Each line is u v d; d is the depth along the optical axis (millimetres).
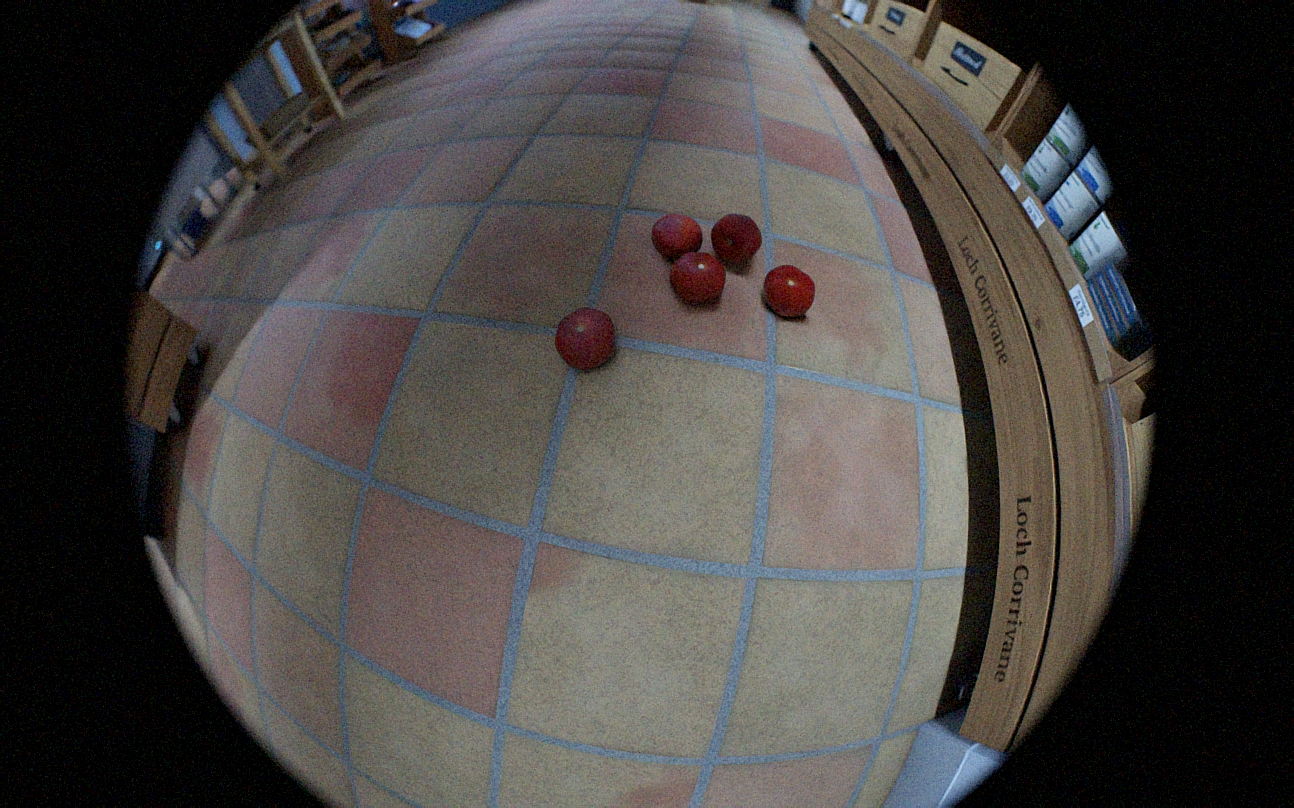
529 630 378
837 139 807
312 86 856
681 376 507
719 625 384
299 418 470
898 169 780
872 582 396
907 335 548
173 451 405
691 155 714
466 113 843
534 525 431
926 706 299
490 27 1516
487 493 442
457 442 466
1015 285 338
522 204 647
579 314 473
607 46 1094
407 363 513
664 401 493
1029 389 311
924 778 189
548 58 1040
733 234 517
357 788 204
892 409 492
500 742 309
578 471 456
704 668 362
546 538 425
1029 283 305
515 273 575
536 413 484
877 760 270
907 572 398
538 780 284
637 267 579
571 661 364
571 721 330
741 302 557
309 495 421
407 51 1526
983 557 391
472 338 527
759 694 345
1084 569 138
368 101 1069
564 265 581
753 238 512
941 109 433
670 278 530
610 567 412
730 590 401
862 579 400
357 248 619
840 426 482
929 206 562
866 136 846
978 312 436
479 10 1915
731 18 1546
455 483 445
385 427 473
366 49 1297
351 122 972
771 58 1119
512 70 995
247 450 438
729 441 473
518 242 603
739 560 415
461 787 261
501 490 444
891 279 594
